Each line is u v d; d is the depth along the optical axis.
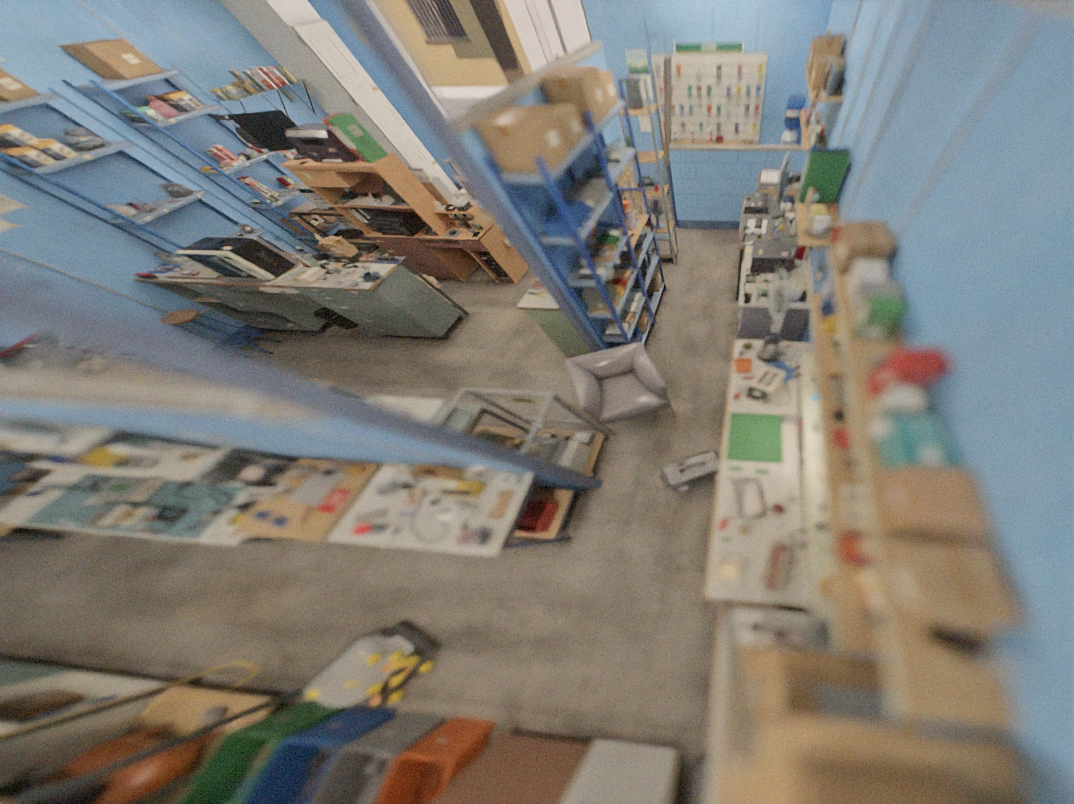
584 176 2.133
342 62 3.611
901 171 1.278
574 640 1.943
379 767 1.553
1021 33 0.744
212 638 1.983
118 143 2.545
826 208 2.155
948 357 0.870
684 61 3.766
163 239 2.774
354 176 2.951
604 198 2.036
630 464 2.590
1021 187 0.695
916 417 0.802
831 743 0.568
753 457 1.710
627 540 2.261
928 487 0.691
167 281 2.758
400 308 2.931
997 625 0.536
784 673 0.879
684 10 3.397
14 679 1.703
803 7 3.315
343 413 0.775
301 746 1.558
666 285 3.925
